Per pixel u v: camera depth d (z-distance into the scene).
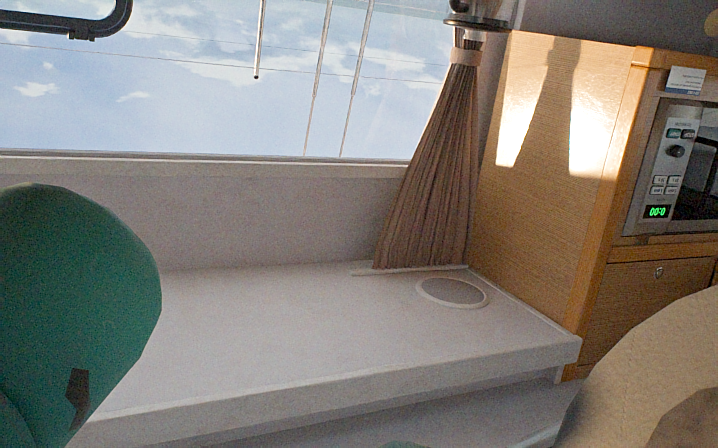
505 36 1.582
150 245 1.368
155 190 1.333
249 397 1.002
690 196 1.370
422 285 1.499
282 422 1.118
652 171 1.292
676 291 1.483
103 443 0.910
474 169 1.560
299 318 1.275
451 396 1.297
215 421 0.987
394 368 1.136
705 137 1.327
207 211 1.398
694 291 1.514
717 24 1.537
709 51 1.877
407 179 1.500
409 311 1.374
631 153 1.259
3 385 0.058
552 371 1.405
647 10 1.720
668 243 1.413
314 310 1.317
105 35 1.201
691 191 1.366
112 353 0.070
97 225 0.072
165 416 0.943
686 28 1.805
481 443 1.176
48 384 0.061
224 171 1.378
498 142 1.574
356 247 1.598
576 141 1.362
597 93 1.312
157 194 1.338
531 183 1.479
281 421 1.116
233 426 1.006
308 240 1.532
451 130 1.489
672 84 1.244
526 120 1.489
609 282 1.368
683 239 1.436
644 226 1.339
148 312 0.076
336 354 1.163
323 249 1.558
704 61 1.263
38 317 0.062
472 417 1.244
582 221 1.352
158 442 0.952
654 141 1.277
